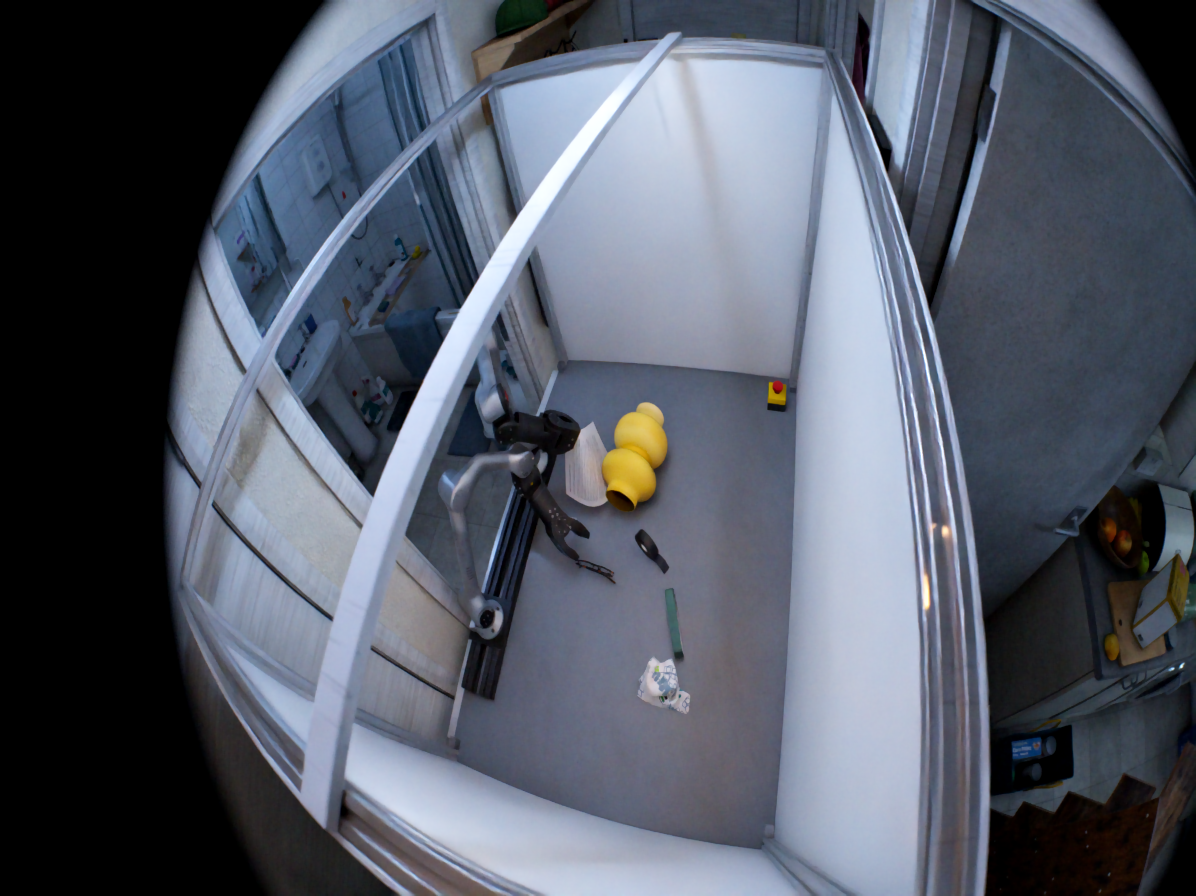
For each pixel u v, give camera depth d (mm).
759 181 1154
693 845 906
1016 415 856
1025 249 577
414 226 2531
